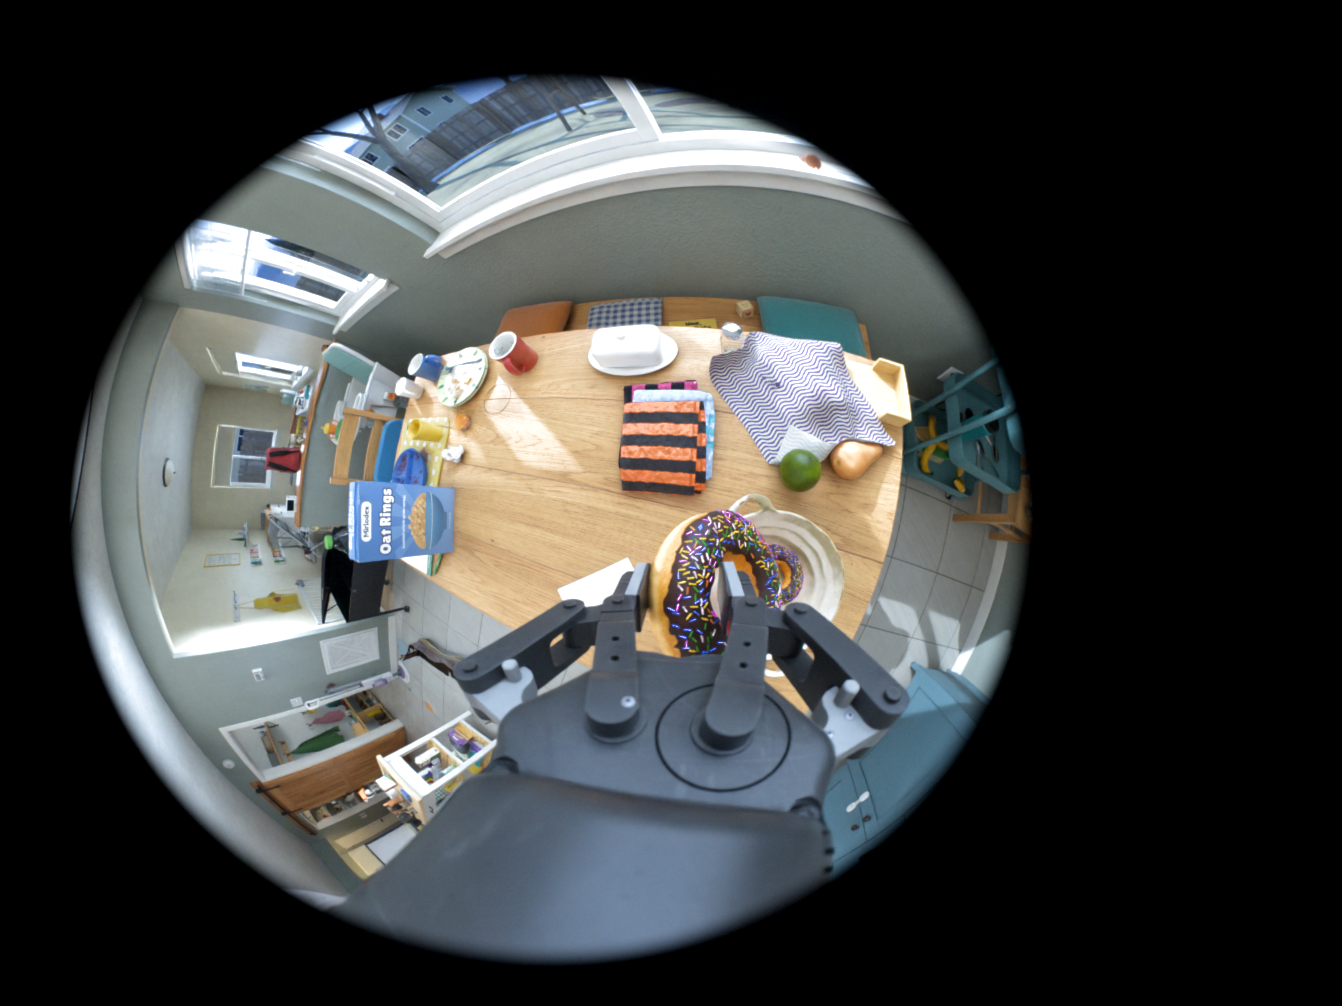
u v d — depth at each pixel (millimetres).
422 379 884
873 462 273
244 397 2517
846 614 300
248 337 977
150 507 818
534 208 406
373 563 1748
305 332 1125
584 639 107
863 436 279
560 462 593
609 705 51
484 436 709
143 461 631
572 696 64
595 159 241
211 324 620
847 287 291
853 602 294
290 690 1474
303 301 841
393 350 1564
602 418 541
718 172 166
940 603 421
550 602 611
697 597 114
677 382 438
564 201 371
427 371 772
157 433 789
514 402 657
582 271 686
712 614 116
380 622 2291
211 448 2269
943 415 333
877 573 270
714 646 111
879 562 270
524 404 641
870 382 250
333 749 1863
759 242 328
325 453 1567
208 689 800
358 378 1320
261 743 1500
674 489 453
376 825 2207
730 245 385
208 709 741
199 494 2232
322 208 258
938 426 376
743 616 78
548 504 610
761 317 515
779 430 368
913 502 553
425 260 649
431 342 1431
